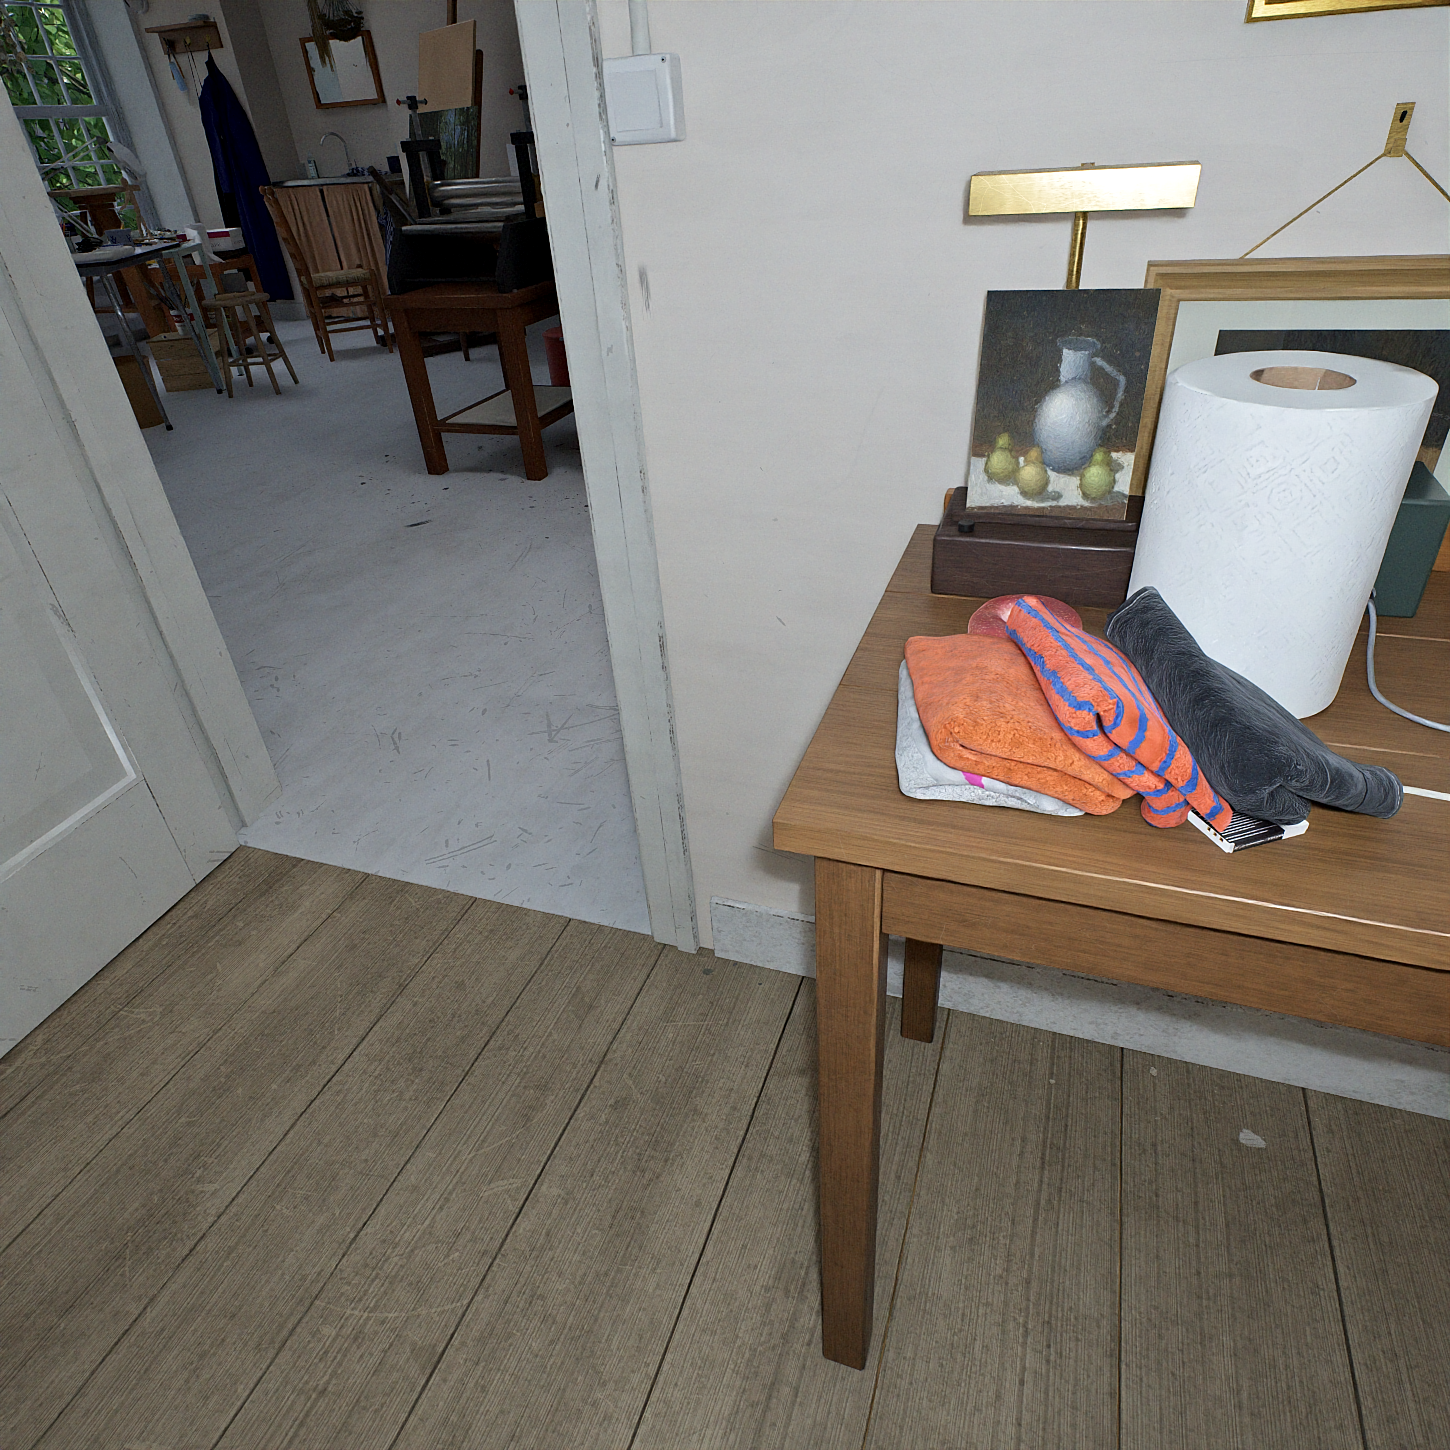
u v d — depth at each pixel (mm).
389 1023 1376
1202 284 777
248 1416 958
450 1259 1080
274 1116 1255
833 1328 928
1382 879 498
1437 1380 920
